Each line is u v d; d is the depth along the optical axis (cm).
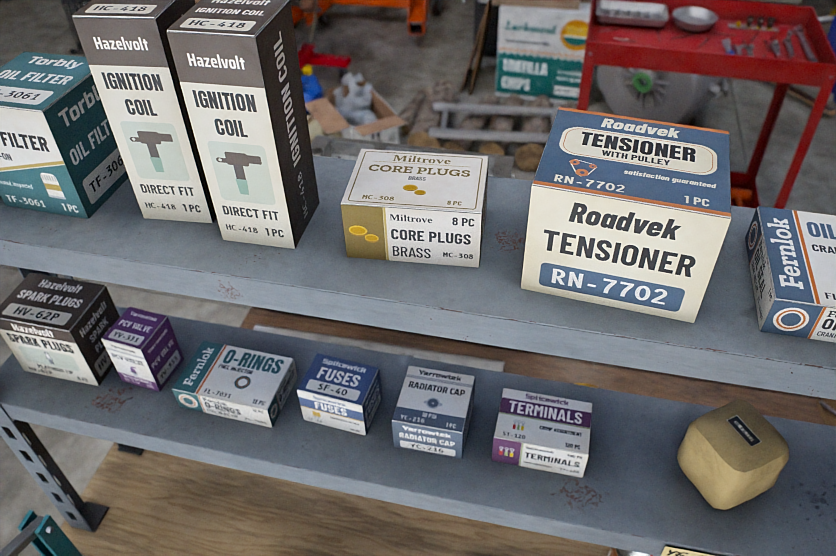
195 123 47.1
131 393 76.0
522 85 354.6
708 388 114.3
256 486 100.7
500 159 118.0
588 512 64.6
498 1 329.1
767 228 49.0
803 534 62.2
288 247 53.4
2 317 72.2
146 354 72.4
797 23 232.0
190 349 80.6
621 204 42.3
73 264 55.0
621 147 46.2
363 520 96.5
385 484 67.2
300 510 97.8
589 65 214.4
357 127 305.9
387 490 67.6
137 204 58.1
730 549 61.5
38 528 79.2
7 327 73.1
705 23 231.8
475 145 328.0
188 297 256.7
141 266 53.1
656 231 42.8
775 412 110.4
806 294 44.1
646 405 73.4
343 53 404.1
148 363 73.0
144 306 253.5
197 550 93.6
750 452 60.0
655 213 42.0
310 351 80.0
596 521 63.9
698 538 62.3
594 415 72.6
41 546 83.1
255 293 52.0
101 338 76.1
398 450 70.0
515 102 335.6
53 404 75.1
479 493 66.3
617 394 74.5
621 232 43.7
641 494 65.8
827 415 109.5
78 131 53.9
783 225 49.2
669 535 62.6
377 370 71.2
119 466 103.5
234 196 51.0
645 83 315.0
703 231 41.7
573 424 66.9
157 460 104.2
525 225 54.8
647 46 206.5
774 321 45.2
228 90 44.7
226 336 82.0
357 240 51.2
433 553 92.7
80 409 74.5
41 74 54.2
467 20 435.1
